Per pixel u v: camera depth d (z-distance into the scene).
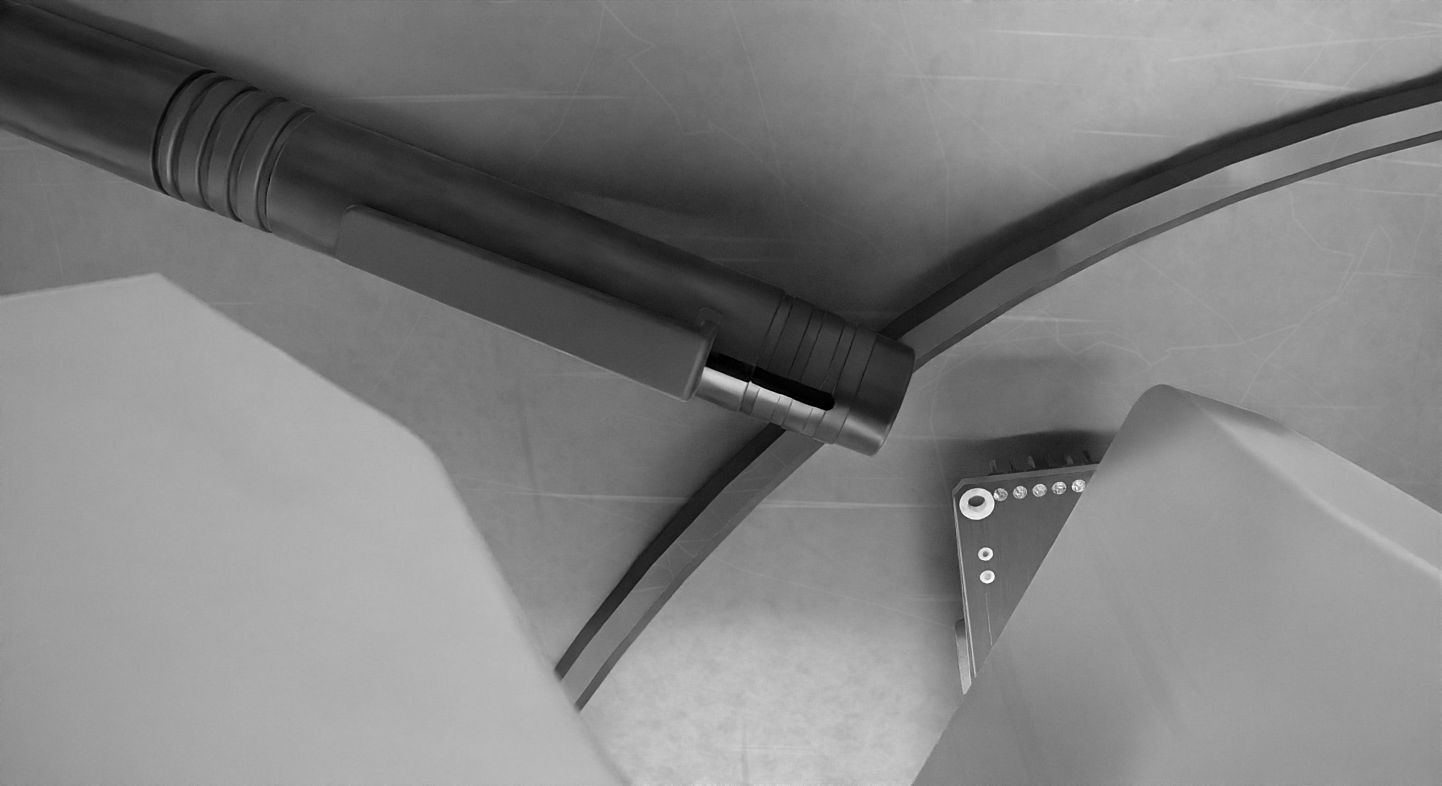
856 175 0.146
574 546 0.167
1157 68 0.141
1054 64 0.140
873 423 0.139
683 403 0.158
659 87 0.140
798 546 0.169
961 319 0.147
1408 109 0.137
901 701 0.181
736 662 0.177
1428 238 0.152
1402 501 0.090
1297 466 0.087
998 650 0.118
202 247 0.145
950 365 0.157
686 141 0.143
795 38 0.138
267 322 0.150
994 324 0.155
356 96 0.138
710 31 0.137
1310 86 0.142
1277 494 0.084
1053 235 0.144
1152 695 0.092
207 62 0.135
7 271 0.145
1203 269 0.153
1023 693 0.111
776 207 0.147
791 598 0.172
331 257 0.134
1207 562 0.090
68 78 0.121
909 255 0.151
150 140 0.123
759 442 0.156
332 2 0.133
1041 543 0.158
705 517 0.158
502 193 0.132
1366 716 0.077
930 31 0.138
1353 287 0.154
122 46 0.125
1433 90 0.138
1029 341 0.156
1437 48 0.140
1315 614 0.080
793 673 0.178
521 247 0.130
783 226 0.148
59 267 0.145
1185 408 0.097
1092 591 0.104
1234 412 0.099
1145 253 0.151
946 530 0.168
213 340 0.050
